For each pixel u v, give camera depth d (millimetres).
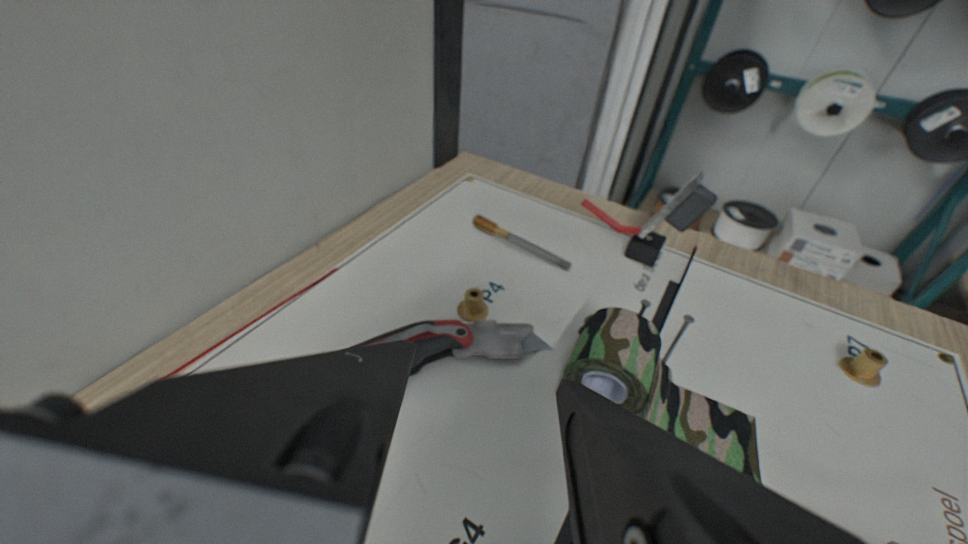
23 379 251
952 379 319
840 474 259
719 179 1893
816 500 247
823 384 309
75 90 220
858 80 1338
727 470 73
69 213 239
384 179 461
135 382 283
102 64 225
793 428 281
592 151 1574
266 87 307
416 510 232
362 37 361
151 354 300
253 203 336
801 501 246
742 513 59
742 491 66
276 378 64
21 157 213
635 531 59
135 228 270
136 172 258
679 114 1803
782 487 251
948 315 1622
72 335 264
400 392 71
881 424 287
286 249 383
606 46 1323
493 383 296
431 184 498
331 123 369
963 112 1250
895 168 1546
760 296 378
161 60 247
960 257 1263
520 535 225
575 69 1417
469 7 1556
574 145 1556
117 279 273
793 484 253
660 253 419
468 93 1748
